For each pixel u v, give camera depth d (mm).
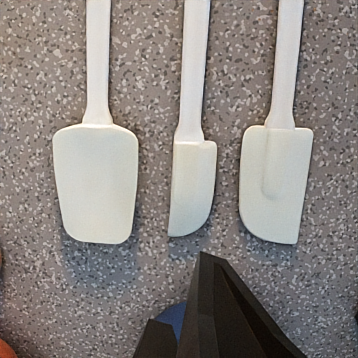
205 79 329
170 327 191
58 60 327
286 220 356
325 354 411
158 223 369
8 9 315
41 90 335
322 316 396
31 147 350
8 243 379
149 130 343
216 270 158
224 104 335
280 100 324
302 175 344
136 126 343
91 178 342
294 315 396
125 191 343
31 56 326
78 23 318
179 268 382
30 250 381
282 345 130
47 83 333
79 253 380
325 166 349
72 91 335
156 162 352
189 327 127
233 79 329
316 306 392
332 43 318
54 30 320
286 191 347
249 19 314
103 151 333
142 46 323
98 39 312
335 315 395
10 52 325
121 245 376
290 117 327
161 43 322
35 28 319
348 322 398
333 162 348
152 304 395
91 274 387
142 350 177
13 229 375
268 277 383
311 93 330
